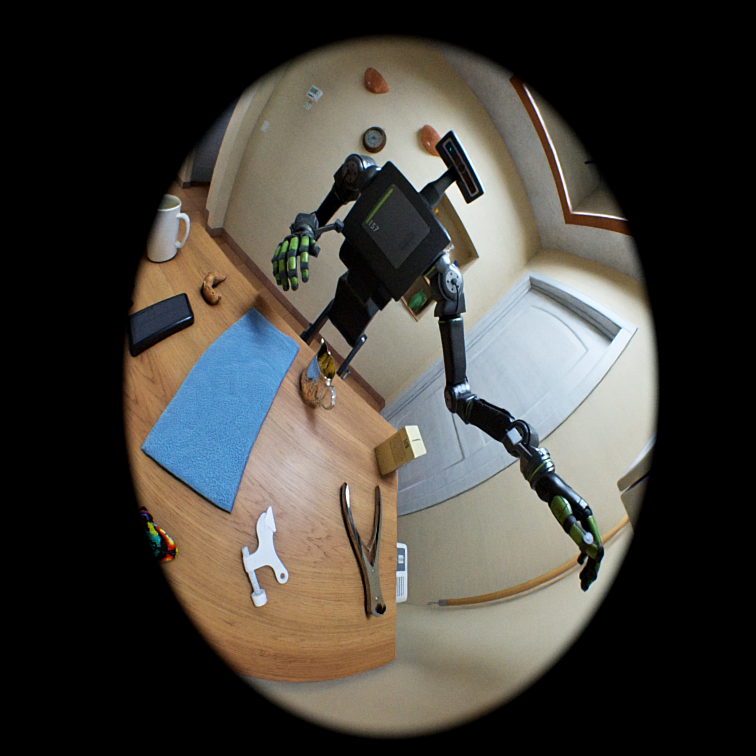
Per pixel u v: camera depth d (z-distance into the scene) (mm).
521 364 804
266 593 90
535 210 664
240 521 112
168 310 73
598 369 304
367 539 247
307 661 64
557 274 643
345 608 146
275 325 292
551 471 163
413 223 337
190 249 115
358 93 368
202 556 52
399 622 315
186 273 110
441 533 661
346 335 843
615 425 188
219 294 171
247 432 165
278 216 856
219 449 120
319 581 148
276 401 234
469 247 1098
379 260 397
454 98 348
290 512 174
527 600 189
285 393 256
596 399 295
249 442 163
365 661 102
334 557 186
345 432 338
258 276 1105
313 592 133
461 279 402
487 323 1163
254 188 652
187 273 112
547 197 474
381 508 289
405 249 373
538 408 607
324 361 314
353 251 425
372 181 294
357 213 340
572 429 369
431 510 781
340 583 167
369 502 296
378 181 293
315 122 468
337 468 279
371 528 266
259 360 223
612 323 248
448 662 105
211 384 134
